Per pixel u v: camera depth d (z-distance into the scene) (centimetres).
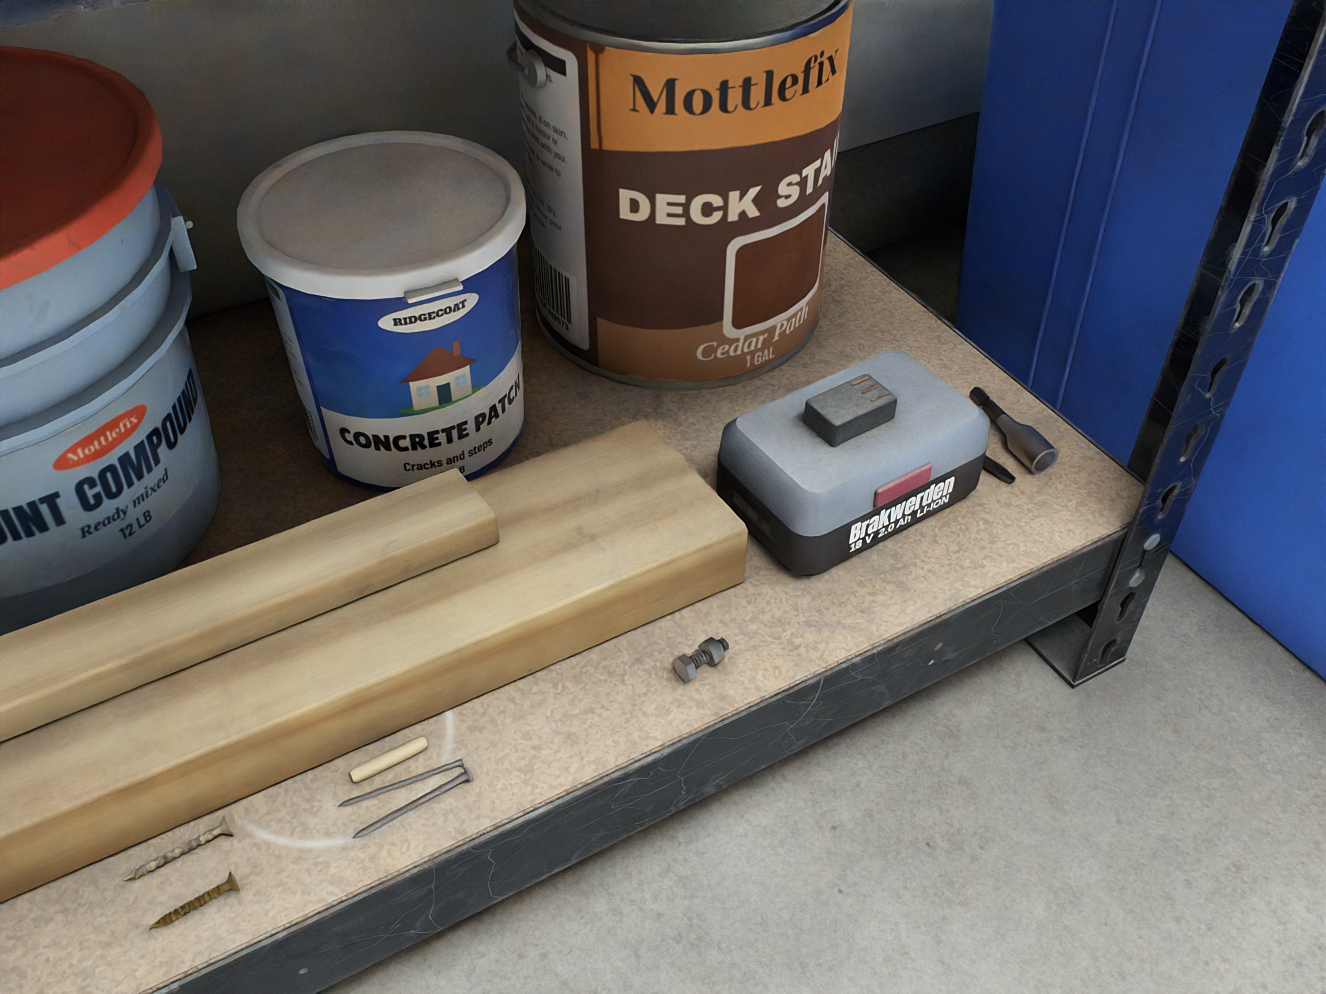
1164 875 60.0
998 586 57.5
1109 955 57.1
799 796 63.0
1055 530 60.1
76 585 53.5
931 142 95.3
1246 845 61.3
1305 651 68.7
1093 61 66.1
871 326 72.0
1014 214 76.2
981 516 60.7
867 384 57.6
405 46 69.3
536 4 57.7
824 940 57.5
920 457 56.6
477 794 49.1
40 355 45.6
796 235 63.8
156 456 53.6
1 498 48.8
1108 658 68.2
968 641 58.7
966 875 59.9
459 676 50.8
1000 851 60.9
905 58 88.7
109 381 49.0
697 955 56.9
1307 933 58.0
